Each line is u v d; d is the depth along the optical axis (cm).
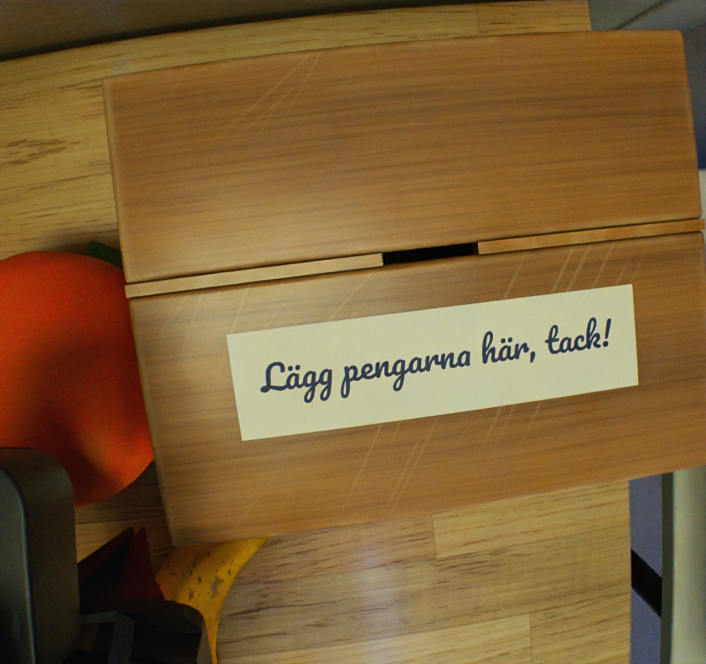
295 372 23.9
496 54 23.3
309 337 23.8
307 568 37.8
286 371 23.9
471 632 39.2
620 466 25.4
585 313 24.6
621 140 24.0
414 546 38.2
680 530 51.8
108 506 36.5
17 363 23.6
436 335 24.2
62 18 29.9
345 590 38.2
